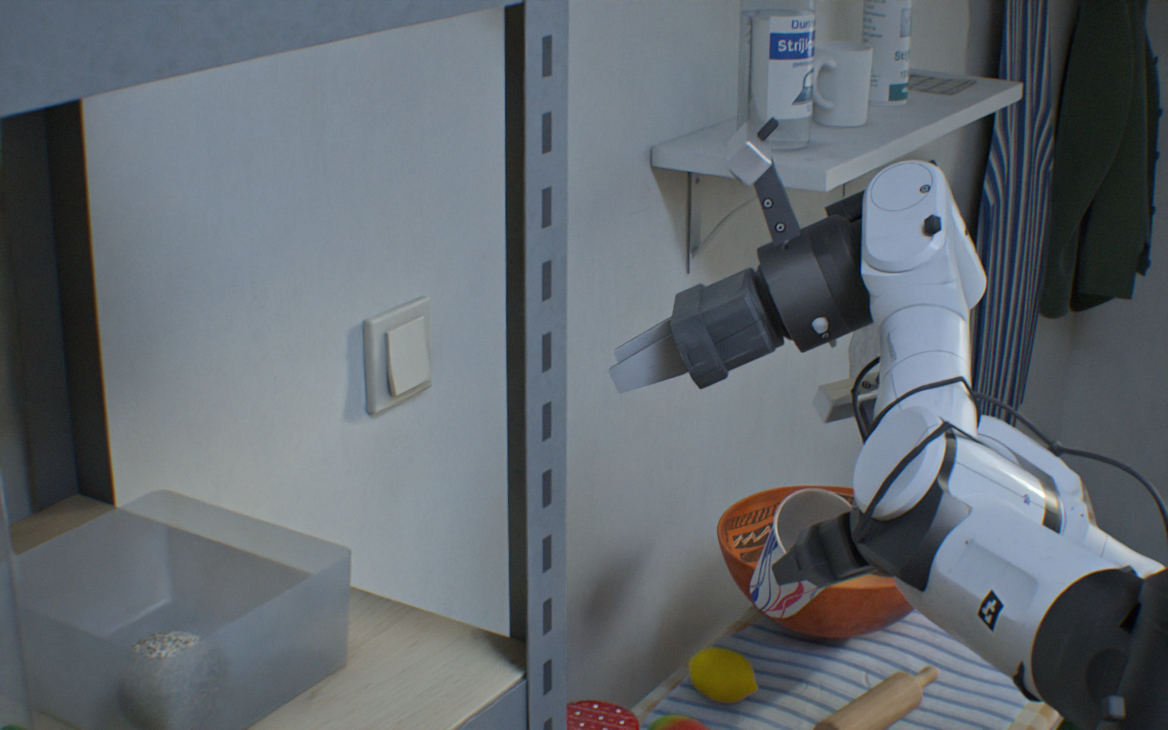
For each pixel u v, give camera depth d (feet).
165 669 2.723
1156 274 10.746
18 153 3.451
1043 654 3.042
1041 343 10.564
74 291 3.593
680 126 6.003
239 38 2.135
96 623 3.196
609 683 6.316
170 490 4.111
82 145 3.455
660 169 5.936
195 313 4.079
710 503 6.781
